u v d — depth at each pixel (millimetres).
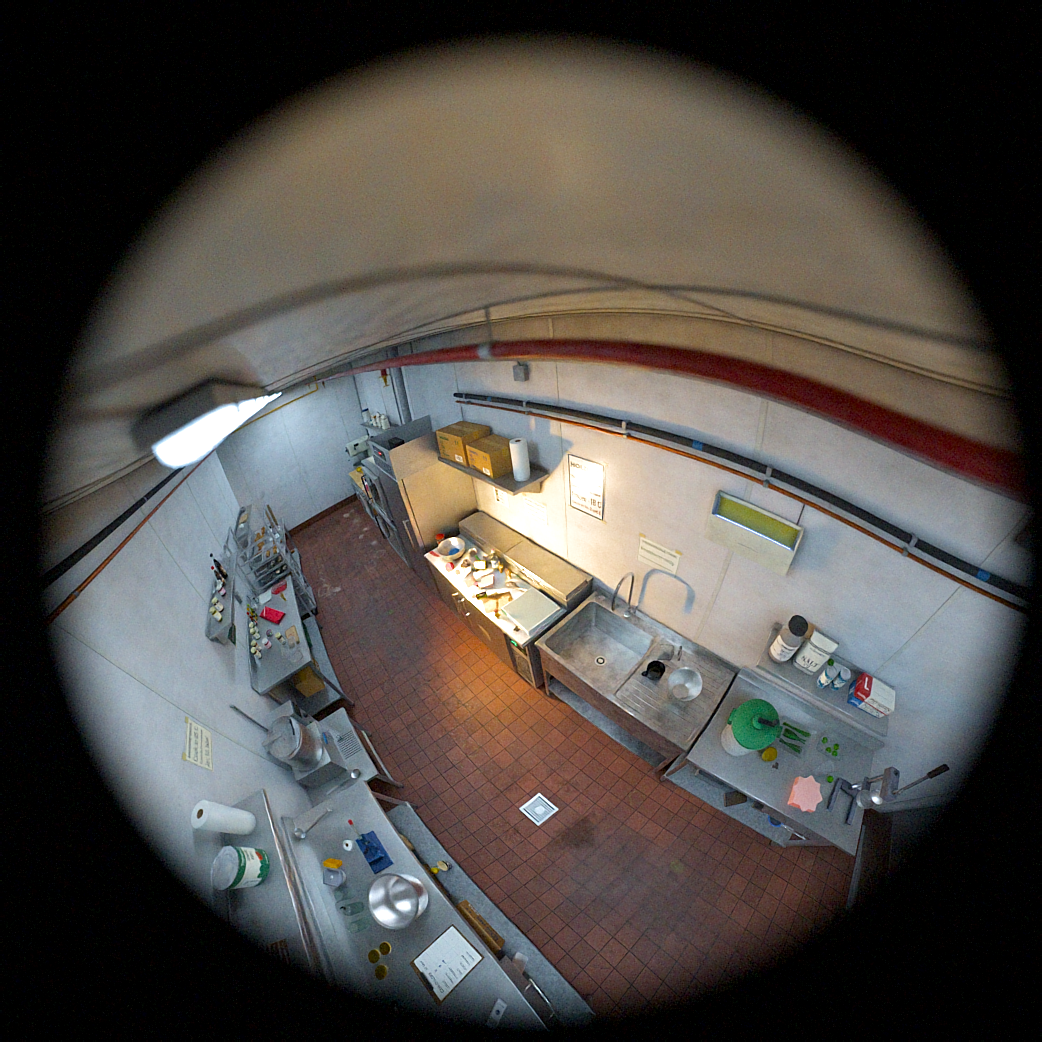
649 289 325
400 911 681
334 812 1101
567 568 2590
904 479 614
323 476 5592
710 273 185
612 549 2197
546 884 1263
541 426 2136
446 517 3224
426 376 2987
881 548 777
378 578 4238
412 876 839
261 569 3683
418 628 3489
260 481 4560
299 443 4942
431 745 2335
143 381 83
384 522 4412
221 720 1047
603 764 2113
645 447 1614
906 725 727
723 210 64
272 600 2683
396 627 3509
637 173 51
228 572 2051
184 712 781
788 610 1299
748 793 1055
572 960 765
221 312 75
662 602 2050
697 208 68
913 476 578
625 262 194
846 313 160
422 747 2313
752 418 1093
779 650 1186
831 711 1160
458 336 2285
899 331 126
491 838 1615
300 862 748
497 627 2456
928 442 138
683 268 187
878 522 738
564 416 1937
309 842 894
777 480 1123
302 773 1346
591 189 65
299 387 4477
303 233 53
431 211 72
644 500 1792
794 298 185
